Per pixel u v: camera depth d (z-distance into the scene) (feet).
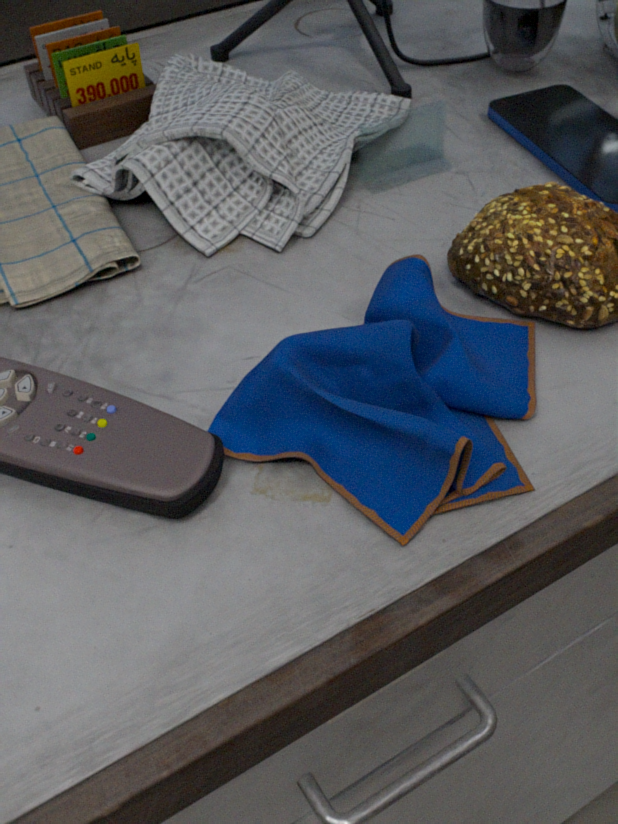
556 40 2.408
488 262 1.556
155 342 1.561
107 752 1.043
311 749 1.388
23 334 1.584
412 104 2.166
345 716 1.381
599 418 1.406
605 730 2.450
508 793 2.282
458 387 1.360
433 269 1.693
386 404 1.343
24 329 1.594
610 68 2.281
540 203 1.576
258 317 1.603
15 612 1.180
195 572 1.218
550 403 1.432
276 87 2.149
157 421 1.326
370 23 2.168
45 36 2.047
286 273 1.694
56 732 1.061
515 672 1.709
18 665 1.125
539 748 2.168
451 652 1.459
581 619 1.730
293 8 2.605
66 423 1.321
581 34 2.431
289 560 1.228
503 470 1.304
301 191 1.821
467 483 1.294
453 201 1.858
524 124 2.015
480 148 2.010
